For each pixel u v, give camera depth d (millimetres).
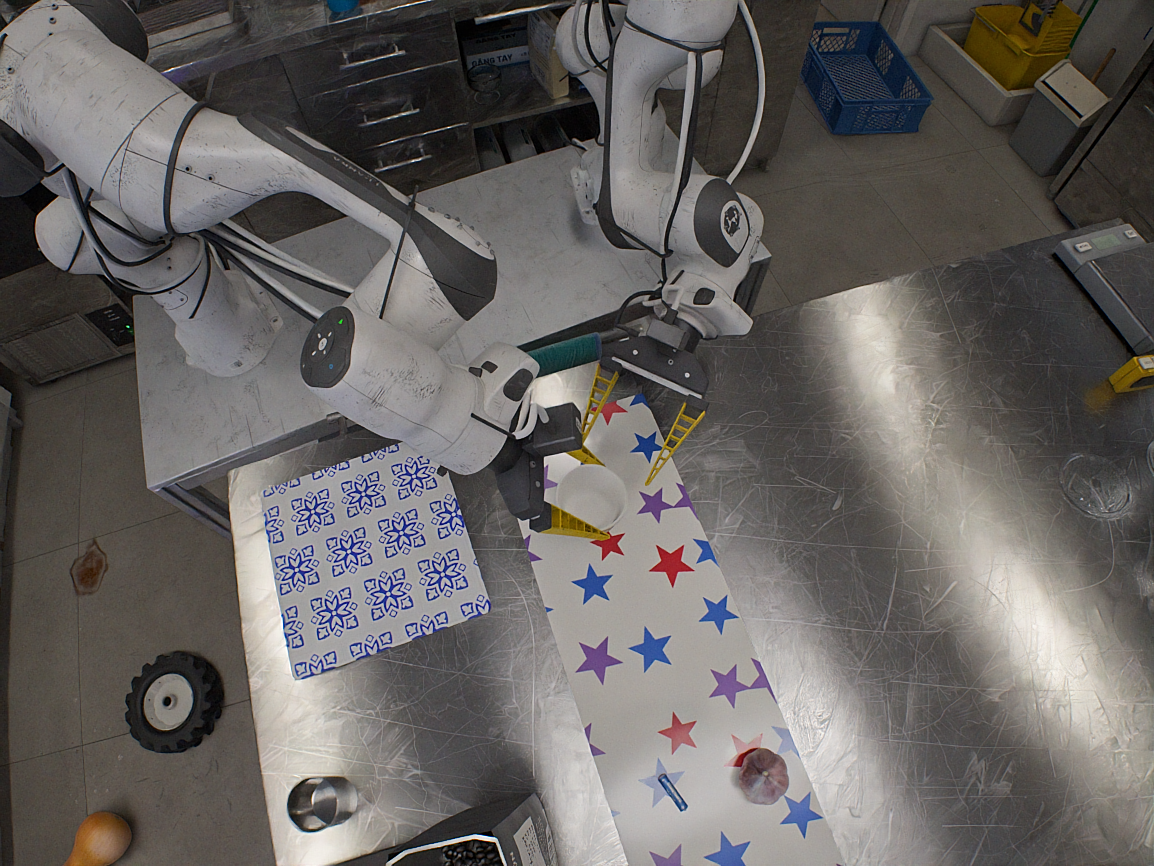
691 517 812
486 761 687
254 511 830
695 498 827
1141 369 835
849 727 693
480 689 723
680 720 700
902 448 853
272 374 1046
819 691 712
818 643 738
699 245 700
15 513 1774
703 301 721
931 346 931
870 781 665
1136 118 1806
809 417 879
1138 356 918
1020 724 683
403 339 499
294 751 692
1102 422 865
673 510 817
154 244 788
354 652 740
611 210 748
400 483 841
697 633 745
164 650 1586
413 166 1832
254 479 852
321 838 649
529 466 619
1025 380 900
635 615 757
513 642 748
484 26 1958
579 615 758
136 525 1753
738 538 801
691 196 680
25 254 1506
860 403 887
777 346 935
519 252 1156
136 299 1136
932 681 712
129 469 1838
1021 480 826
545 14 1663
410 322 544
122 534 1740
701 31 580
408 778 679
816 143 2444
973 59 2491
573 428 580
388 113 1655
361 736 700
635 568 783
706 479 839
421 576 783
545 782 676
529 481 611
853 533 800
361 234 1190
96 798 1409
